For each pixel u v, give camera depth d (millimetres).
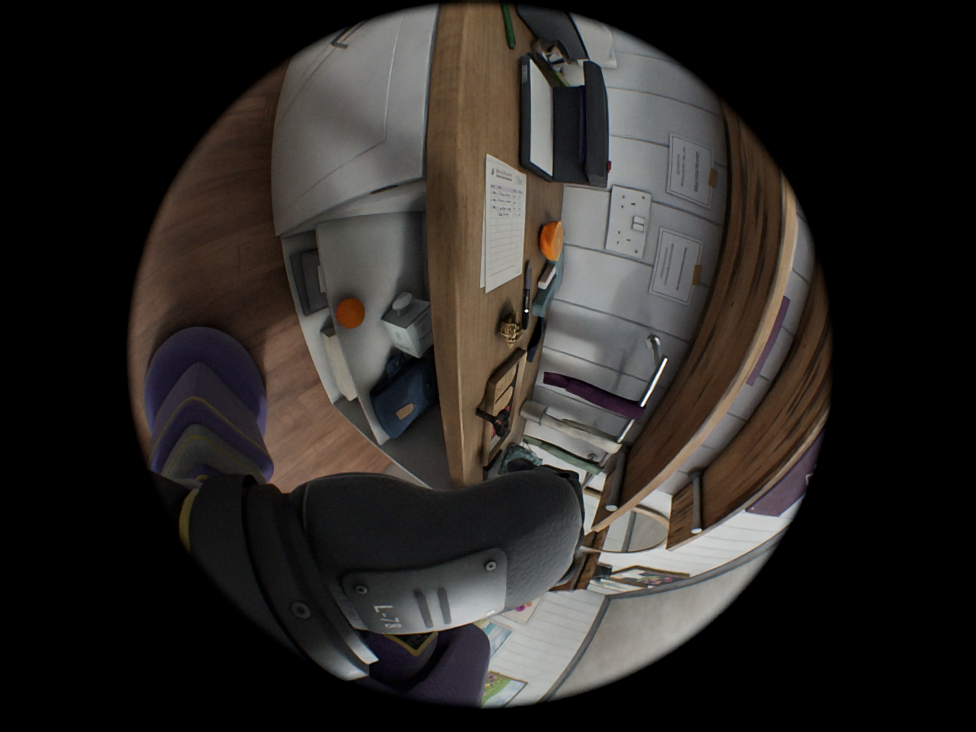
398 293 656
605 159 191
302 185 286
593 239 423
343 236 436
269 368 689
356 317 479
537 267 387
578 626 1202
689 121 147
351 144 184
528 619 1397
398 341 665
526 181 253
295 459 863
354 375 603
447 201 172
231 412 356
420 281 718
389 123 150
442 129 135
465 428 334
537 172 243
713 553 478
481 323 275
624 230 368
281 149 285
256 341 613
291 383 800
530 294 397
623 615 971
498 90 133
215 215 298
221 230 346
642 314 433
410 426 875
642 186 303
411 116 137
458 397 291
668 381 452
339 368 815
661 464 335
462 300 226
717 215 229
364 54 87
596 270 453
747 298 172
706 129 132
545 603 1581
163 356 199
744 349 173
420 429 866
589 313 509
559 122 219
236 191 327
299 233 573
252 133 238
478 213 197
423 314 621
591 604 1444
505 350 373
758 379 277
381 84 119
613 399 420
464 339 253
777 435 179
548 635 1168
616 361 519
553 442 770
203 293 361
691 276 325
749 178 100
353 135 175
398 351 735
